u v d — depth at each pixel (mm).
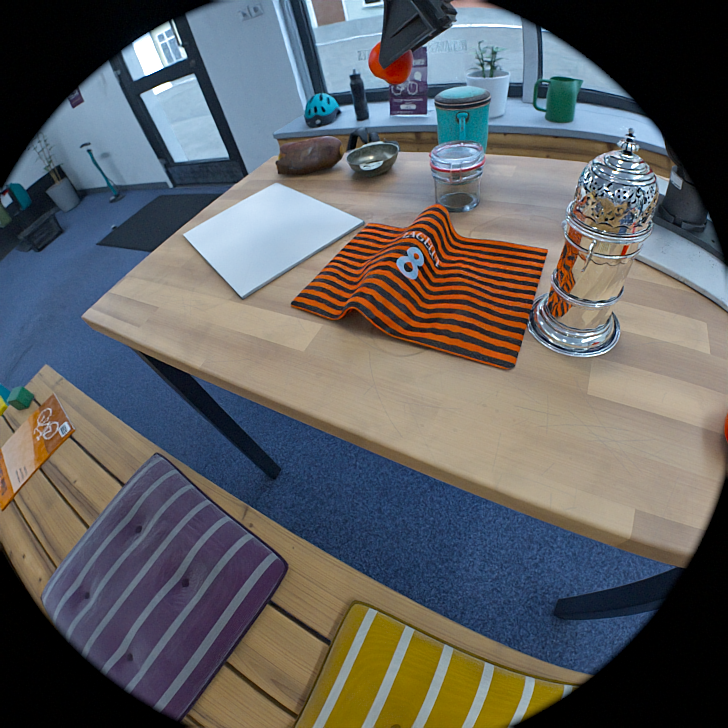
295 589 478
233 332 406
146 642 417
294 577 489
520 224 420
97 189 3834
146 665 398
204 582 461
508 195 467
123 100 2484
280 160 642
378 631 395
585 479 228
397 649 376
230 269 485
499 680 334
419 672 353
